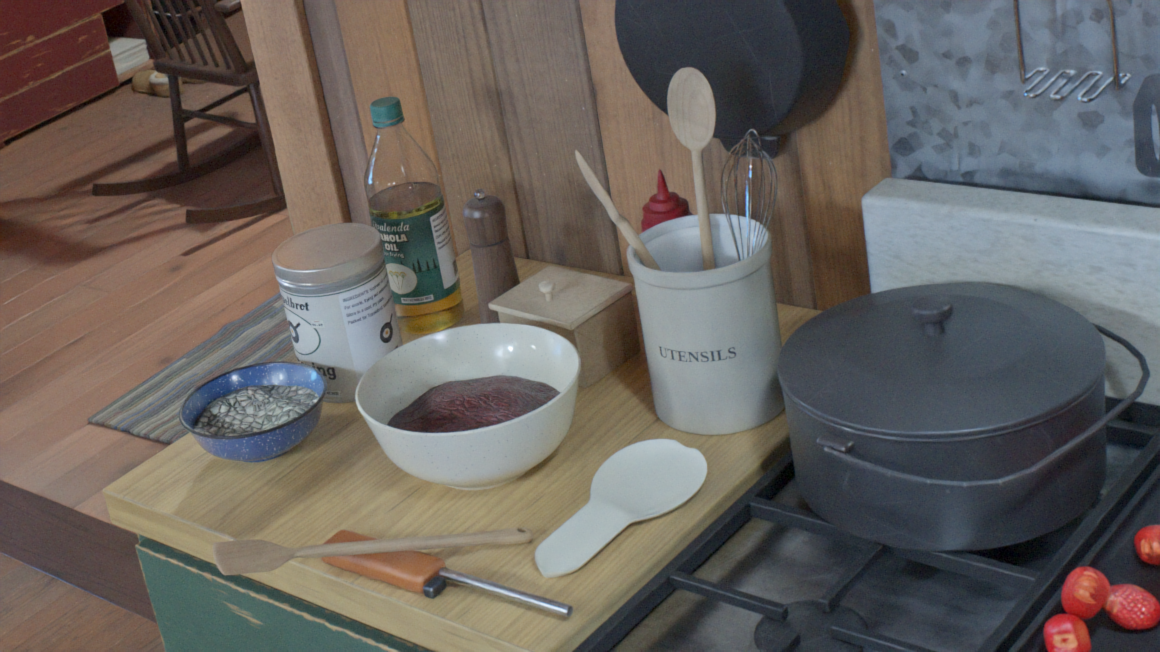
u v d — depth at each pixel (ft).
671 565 5.133
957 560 4.859
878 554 4.980
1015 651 4.417
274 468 6.184
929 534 4.878
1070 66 5.306
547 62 6.836
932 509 4.841
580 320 6.116
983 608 4.838
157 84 20.999
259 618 5.900
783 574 5.187
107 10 22.405
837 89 5.891
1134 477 5.010
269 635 5.898
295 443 6.153
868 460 4.889
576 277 6.414
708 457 5.620
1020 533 4.831
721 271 5.493
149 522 6.167
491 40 7.001
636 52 6.211
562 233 7.145
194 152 18.959
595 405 6.085
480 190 6.542
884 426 4.815
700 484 5.414
